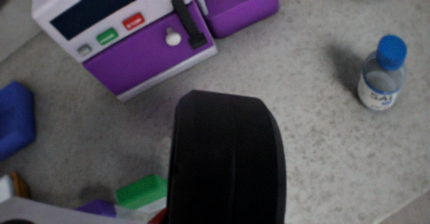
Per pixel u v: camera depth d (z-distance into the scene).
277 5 0.421
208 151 0.100
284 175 0.103
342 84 0.371
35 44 0.562
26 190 0.418
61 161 0.431
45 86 0.503
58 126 0.458
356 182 0.321
